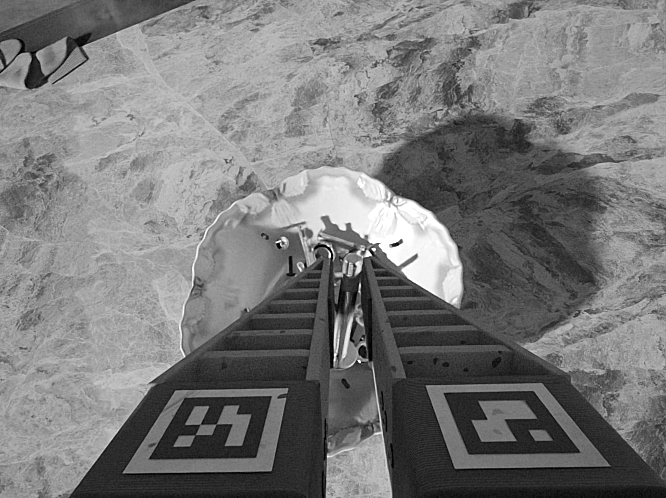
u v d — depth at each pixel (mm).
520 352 75
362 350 420
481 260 458
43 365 507
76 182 592
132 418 61
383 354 82
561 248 447
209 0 667
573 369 408
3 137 646
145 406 63
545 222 459
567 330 420
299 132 554
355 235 463
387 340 82
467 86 533
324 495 71
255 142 561
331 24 606
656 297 416
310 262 449
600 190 460
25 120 650
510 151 494
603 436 53
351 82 566
